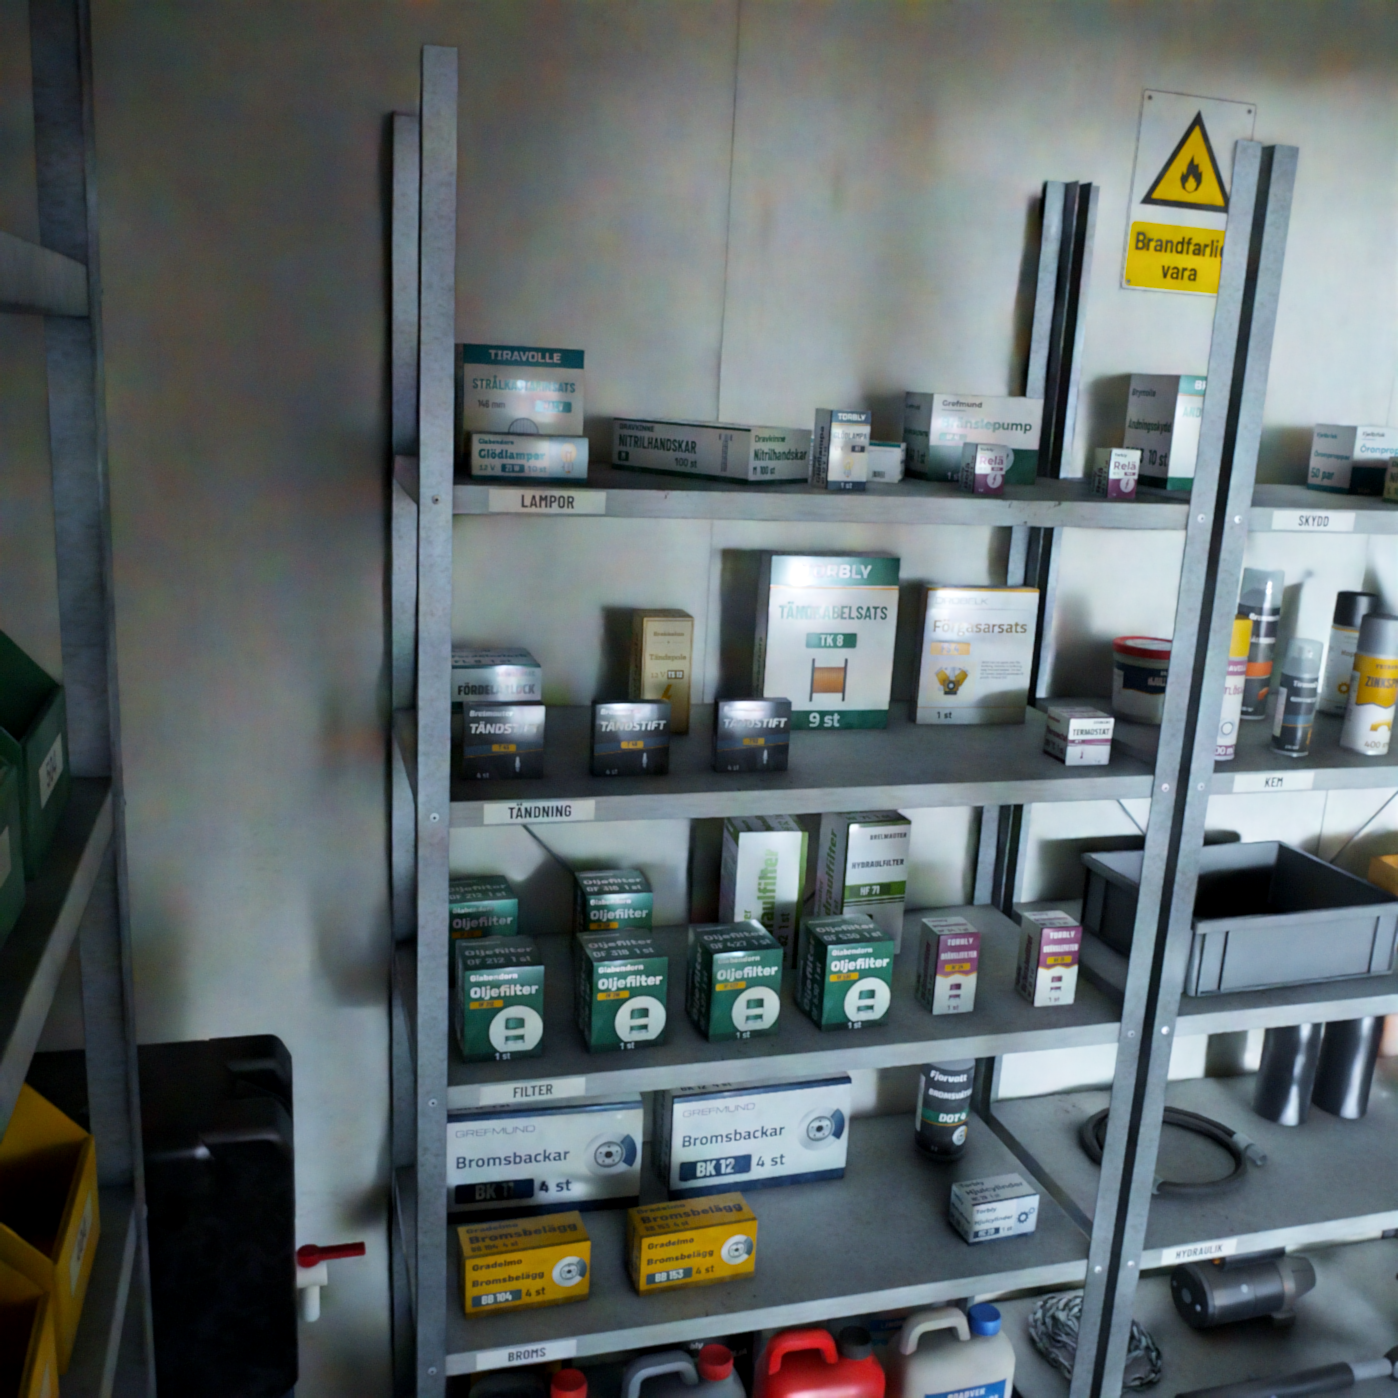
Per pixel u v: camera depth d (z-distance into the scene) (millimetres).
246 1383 1271
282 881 2009
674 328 1976
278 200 1792
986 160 2045
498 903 1916
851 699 1986
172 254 1773
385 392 1887
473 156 1846
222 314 1806
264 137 1770
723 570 2084
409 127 1803
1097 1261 2013
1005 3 1997
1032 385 2138
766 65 1924
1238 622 1893
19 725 879
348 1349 2222
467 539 1966
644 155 1907
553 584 2016
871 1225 2069
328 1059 2094
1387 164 2235
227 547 1878
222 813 1961
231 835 1972
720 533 2068
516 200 1875
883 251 2035
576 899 2022
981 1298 2565
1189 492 1987
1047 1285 2603
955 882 2330
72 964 1953
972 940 1907
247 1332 1259
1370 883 2179
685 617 1885
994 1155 2275
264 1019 2051
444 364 1458
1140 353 2191
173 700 1906
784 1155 2144
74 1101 1240
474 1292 1811
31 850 760
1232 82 2125
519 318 1913
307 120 1779
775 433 1700
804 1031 1851
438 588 1512
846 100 1967
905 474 1994
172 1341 1237
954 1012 1928
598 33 1853
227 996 2027
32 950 677
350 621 1947
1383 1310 2582
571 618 2036
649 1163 2202
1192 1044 2560
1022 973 1993
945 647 2029
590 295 1932
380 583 1947
